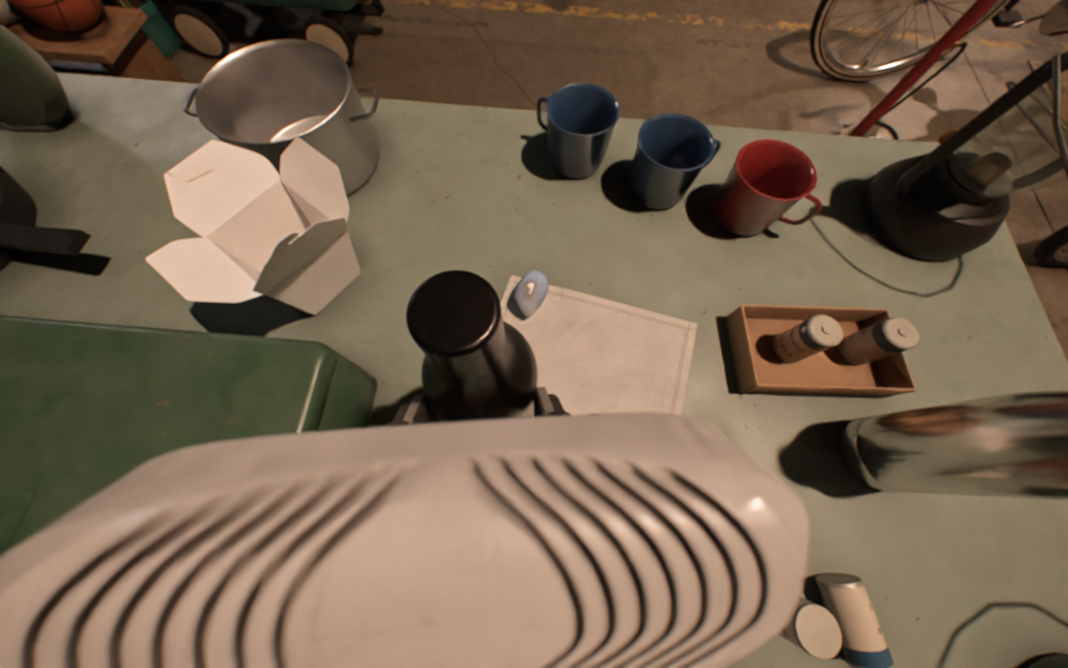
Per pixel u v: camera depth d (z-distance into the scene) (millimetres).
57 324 302
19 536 247
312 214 409
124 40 1358
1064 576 343
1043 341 428
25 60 457
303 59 467
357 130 451
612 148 530
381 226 478
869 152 532
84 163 511
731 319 421
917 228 441
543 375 407
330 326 427
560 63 1729
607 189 503
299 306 397
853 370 410
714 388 405
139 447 268
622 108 1625
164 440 270
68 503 254
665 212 490
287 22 1819
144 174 505
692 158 470
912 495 367
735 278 455
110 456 265
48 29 1352
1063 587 340
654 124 451
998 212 424
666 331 428
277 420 276
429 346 134
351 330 425
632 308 438
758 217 435
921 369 415
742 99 1653
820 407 398
